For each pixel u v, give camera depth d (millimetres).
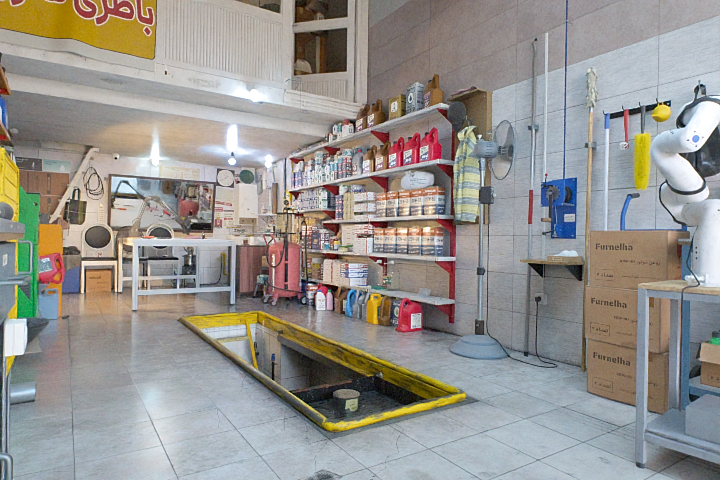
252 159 7248
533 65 3296
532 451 1794
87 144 6248
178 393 2392
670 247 2187
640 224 2706
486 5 3721
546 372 2881
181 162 7589
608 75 2876
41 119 4920
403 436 1913
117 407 2184
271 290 5544
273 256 5497
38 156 6535
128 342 3509
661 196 1735
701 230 1643
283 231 5653
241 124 5003
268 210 7660
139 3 3887
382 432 1949
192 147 6344
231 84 4334
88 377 2636
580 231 3020
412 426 2016
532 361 3139
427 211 4087
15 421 2004
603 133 2899
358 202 5002
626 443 1879
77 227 6802
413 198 4252
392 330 4130
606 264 2418
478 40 3790
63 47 3564
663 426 1688
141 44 3898
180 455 1716
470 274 3834
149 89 4289
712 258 1620
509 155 3414
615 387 2370
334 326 4276
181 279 7608
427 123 4313
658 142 1645
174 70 4057
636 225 2725
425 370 2884
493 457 1739
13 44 3430
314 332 3791
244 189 7927
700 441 1564
